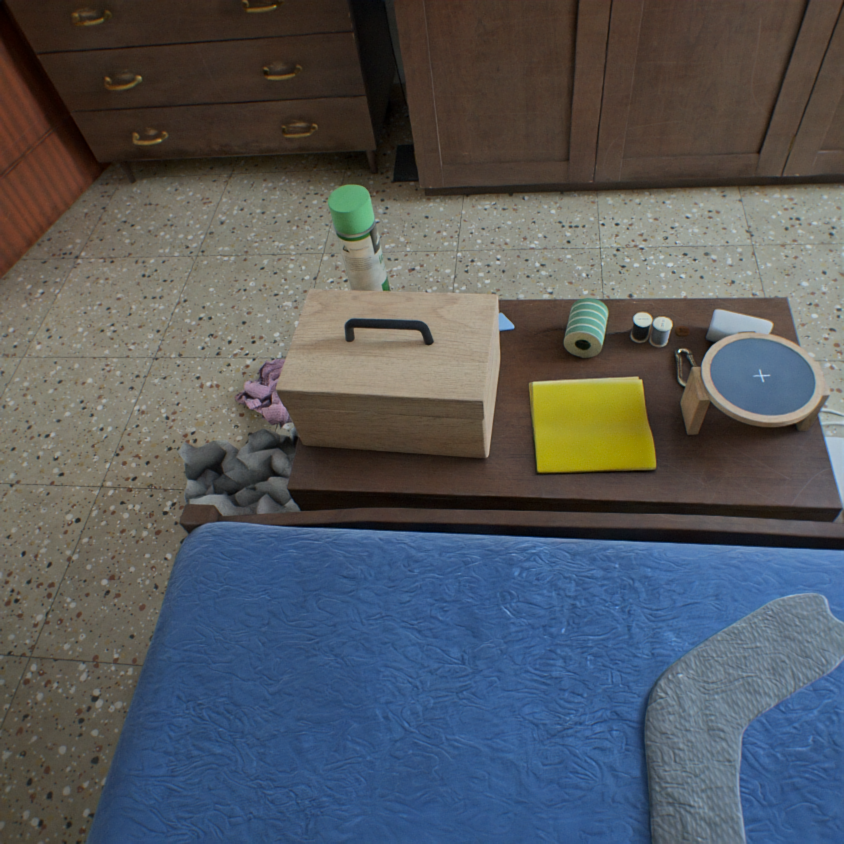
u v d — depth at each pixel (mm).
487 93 1756
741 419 922
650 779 703
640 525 869
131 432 1720
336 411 996
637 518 875
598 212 1980
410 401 946
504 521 901
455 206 2070
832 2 1497
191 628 855
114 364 1861
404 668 800
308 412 1010
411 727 763
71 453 1705
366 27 1913
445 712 767
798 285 1738
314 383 970
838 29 1540
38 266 2141
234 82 1938
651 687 757
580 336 1089
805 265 1774
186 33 1836
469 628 817
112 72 1951
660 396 1069
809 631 762
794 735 715
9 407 1817
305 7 1750
